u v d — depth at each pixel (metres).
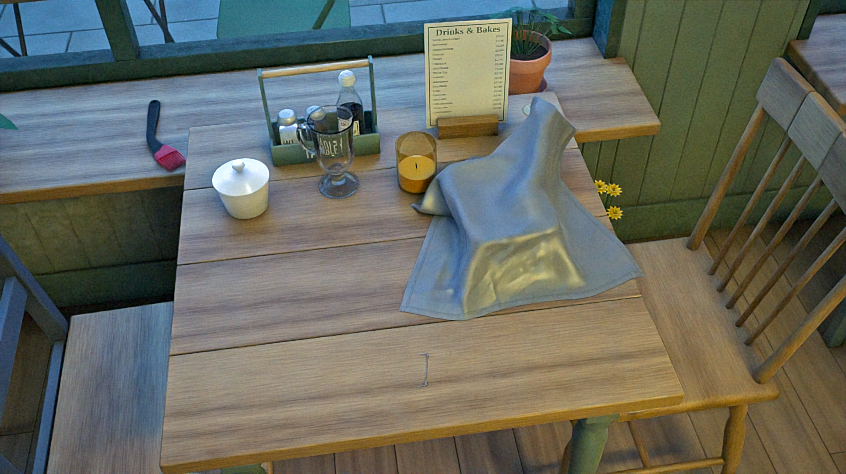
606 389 1.110
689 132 2.086
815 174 2.269
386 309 1.212
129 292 2.186
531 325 1.187
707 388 1.454
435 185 1.331
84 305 2.195
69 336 1.554
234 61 1.858
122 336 1.552
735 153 1.537
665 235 2.346
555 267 1.239
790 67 1.404
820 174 1.333
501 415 1.084
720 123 2.079
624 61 1.872
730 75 1.972
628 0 1.779
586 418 1.218
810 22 1.892
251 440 1.063
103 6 1.719
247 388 1.119
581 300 1.218
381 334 1.180
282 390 1.116
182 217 1.353
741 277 2.232
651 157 2.129
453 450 1.879
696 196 2.262
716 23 1.858
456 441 1.895
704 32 1.870
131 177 1.617
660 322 1.558
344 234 1.321
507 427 1.096
